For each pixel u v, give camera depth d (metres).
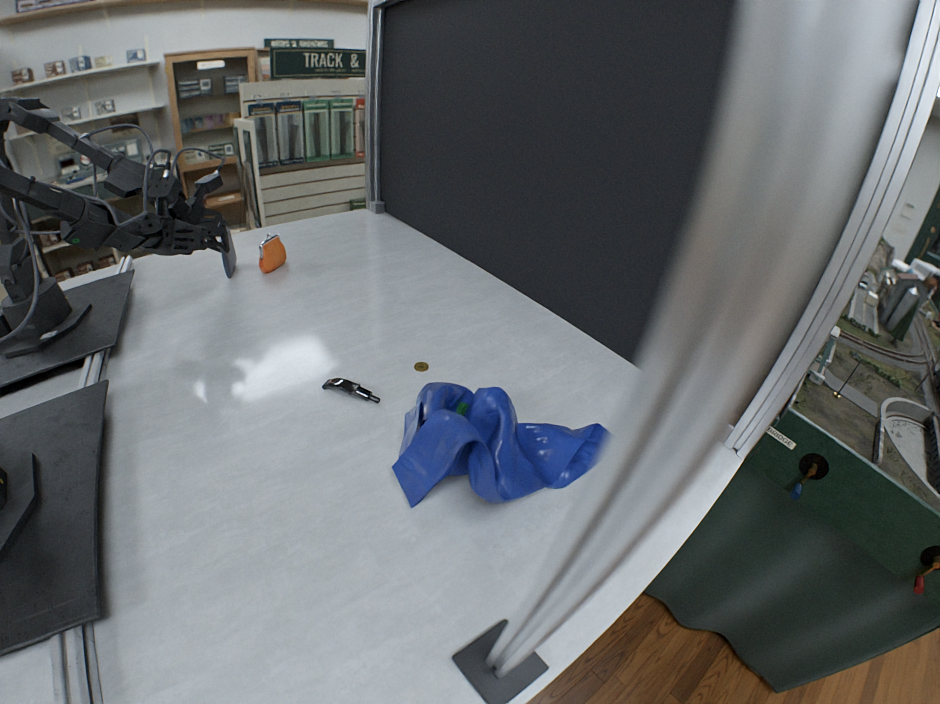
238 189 2.948
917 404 0.650
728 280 0.054
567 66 0.537
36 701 0.134
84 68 1.551
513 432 0.405
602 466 0.084
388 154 1.101
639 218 0.549
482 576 0.335
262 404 0.483
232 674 0.220
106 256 2.272
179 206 0.576
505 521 0.389
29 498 0.244
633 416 0.073
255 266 0.832
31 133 1.491
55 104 1.614
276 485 0.386
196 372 0.514
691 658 0.879
